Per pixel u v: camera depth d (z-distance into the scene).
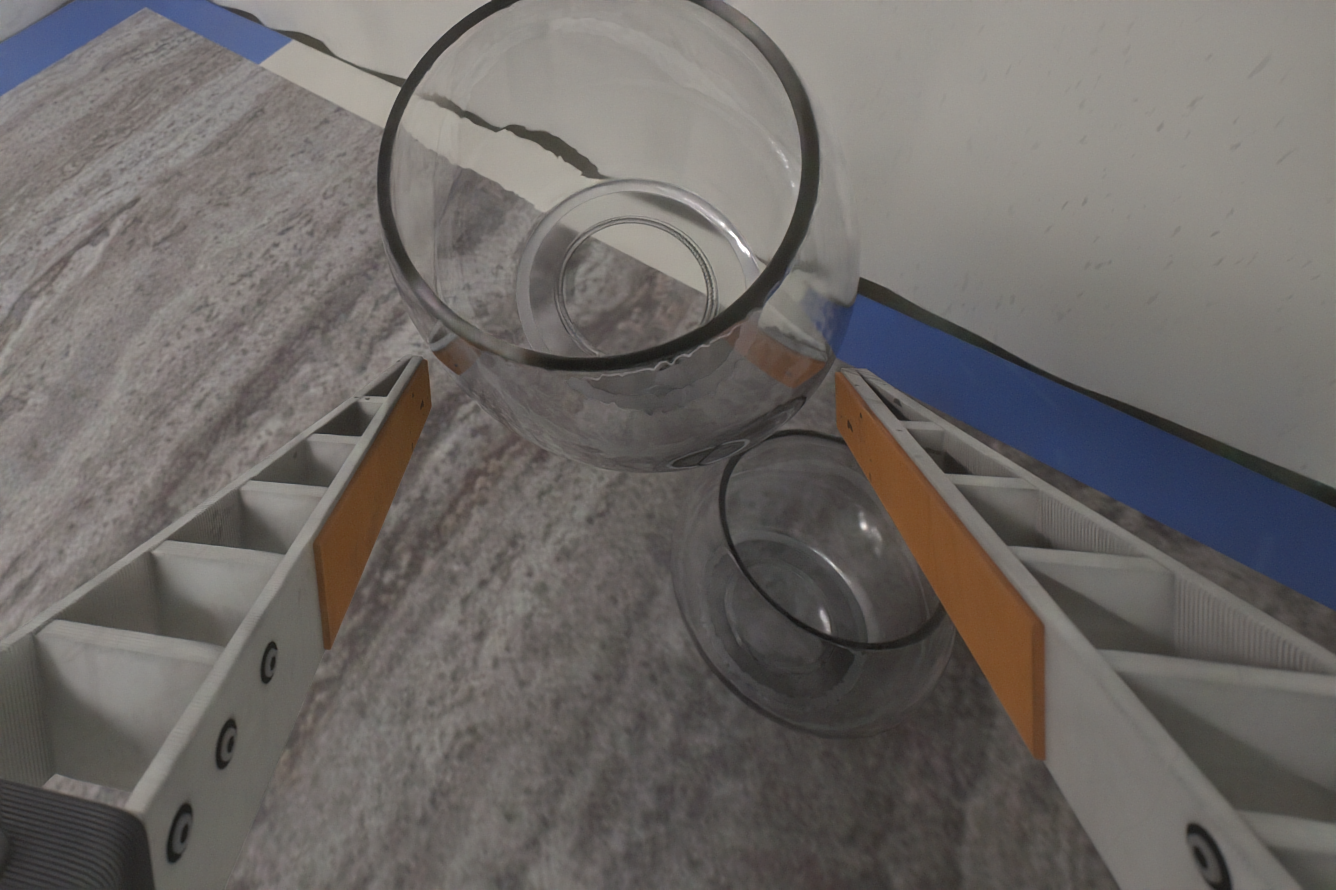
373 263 0.480
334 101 0.619
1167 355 0.308
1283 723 0.059
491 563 0.337
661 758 0.277
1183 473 0.311
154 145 0.621
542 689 0.299
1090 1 0.256
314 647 0.088
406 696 0.306
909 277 0.383
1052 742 0.068
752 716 0.280
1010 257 0.334
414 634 0.322
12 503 0.405
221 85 0.668
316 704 0.310
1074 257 0.311
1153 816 0.055
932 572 0.090
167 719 0.073
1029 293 0.336
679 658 0.298
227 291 0.487
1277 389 0.288
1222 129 0.248
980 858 0.243
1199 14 0.237
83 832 0.055
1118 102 0.268
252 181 0.563
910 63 0.313
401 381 0.134
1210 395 0.307
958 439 0.100
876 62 0.321
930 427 0.103
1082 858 0.239
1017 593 0.072
